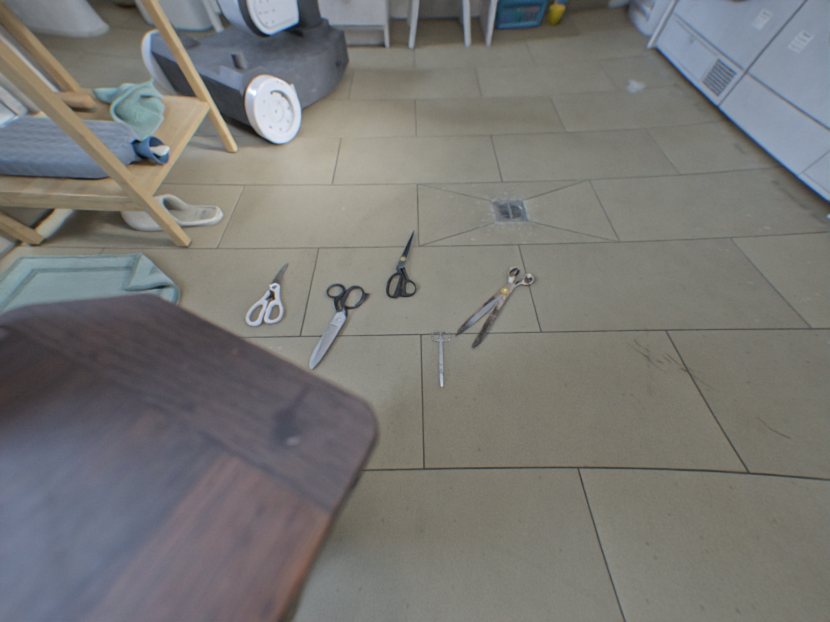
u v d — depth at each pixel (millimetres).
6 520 218
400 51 1735
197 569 199
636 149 1217
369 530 575
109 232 993
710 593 540
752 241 950
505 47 1744
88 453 235
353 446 233
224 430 241
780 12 1162
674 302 839
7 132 857
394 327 805
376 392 713
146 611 191
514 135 1288
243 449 233
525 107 1406
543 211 1040
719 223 994
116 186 841
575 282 879
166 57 1225
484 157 1209
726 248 938
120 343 282
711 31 1373
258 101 1112
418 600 527
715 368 740
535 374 733
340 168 1178
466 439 657
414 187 1115
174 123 1009
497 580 539
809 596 547
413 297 856
